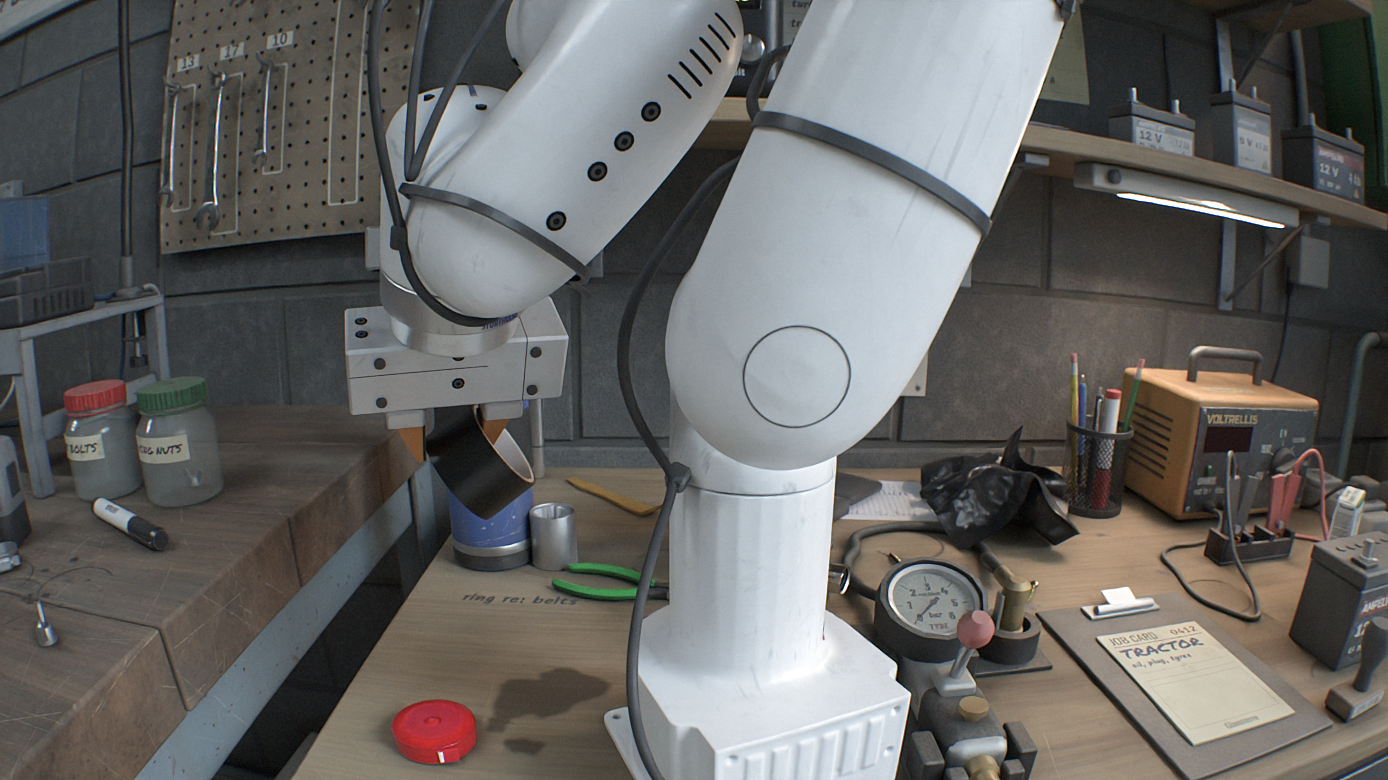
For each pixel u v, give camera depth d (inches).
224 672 16.36
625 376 11.36
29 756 8.39
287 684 40.44
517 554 25.41
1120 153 24.37
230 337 34.82
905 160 7.98
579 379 36.26
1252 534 25.43
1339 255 35.13
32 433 19.45
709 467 13.22
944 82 7.82
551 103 9.91
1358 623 15.85
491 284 11.06
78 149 31.32
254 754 41.80
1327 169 25.40
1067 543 27.60
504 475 16.35
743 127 25.36
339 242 33.91
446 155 10.84
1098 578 24.45
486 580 24.55
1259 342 36.49
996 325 35.94
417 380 14.52
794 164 8.28
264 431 30.02
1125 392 32.96
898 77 7.83
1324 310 36.04
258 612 18.59
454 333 13.42
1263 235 34.35
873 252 8.34
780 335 8.68
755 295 8.65
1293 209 25.74
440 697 17.84
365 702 17.21
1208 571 24.20
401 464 31.30
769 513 13.18
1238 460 27.70
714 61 10.60
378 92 9.63
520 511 25.26
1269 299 35.83
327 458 26.59
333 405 34.86
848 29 7.89
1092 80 32.73
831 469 13.83
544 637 21.19
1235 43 31.85
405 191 10.64
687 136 11.35
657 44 9.97
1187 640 19.26
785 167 8.32
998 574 20.54
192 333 34.65
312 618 22.81
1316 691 15.64
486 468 16.17
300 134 31.50
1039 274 35.34
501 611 22.55
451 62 31.95
